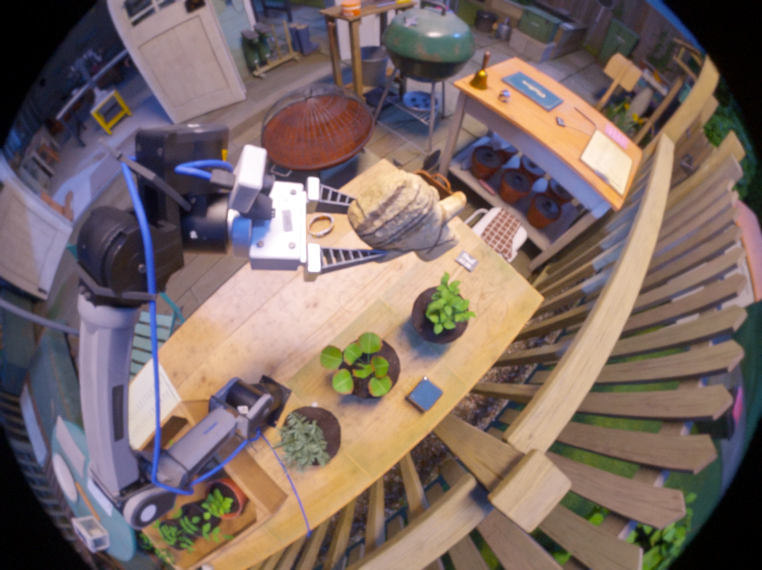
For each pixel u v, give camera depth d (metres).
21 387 0.865
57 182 1.878
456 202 0.268
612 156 0.813
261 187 0.181
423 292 0.541
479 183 1.398
